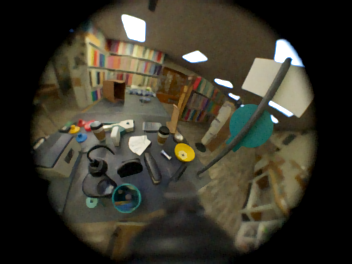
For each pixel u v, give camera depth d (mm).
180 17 467
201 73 3721
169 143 455
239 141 176
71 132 191
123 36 1045
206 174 344
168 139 482
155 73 2878
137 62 2262
